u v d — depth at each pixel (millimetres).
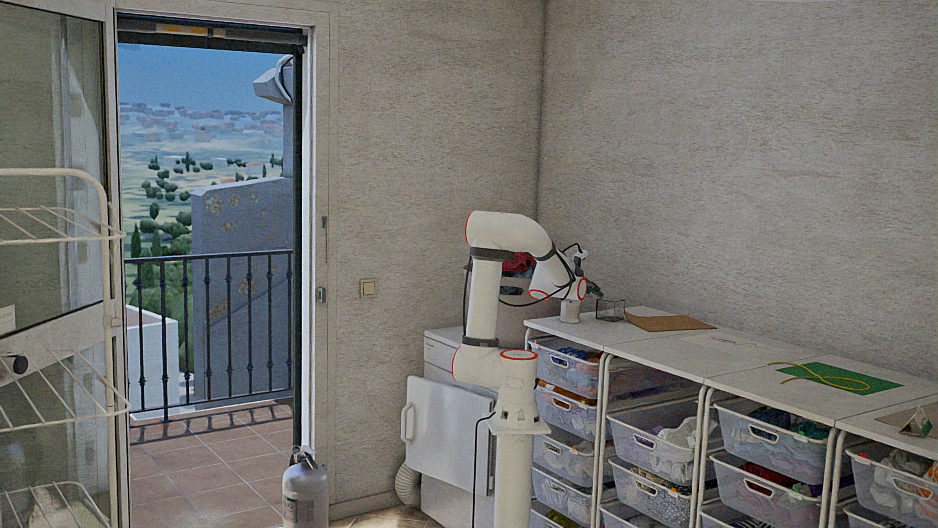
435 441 3768
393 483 4185
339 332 3907
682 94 3607
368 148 3850
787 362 2872
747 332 3421
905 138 2865
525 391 2741
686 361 2845
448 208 4124
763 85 3290
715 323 3546
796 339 3246
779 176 3259
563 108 4202
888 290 2946
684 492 2866
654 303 3808
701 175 3554
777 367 2808
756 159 3336
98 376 2122
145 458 4666
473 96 4108
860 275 3024
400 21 3844
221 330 5994
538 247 2767
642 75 3778
